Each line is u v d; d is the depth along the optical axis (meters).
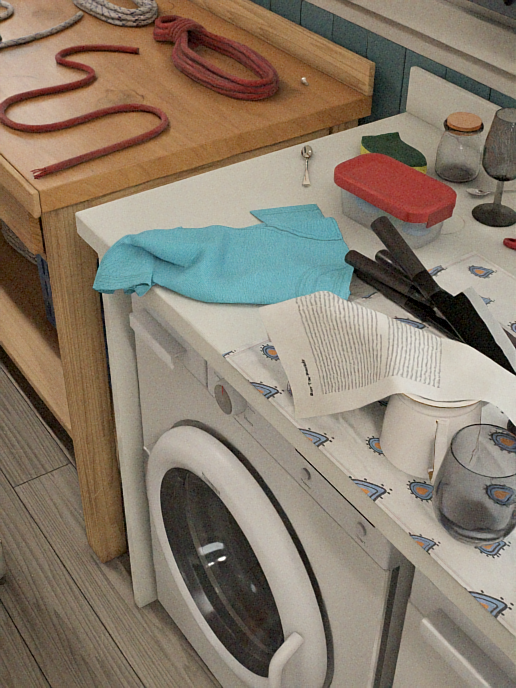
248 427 1.257
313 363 0.997
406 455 0.943
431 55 1.582
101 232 1.311
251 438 1.271
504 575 0.857
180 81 1.750
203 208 1.366
